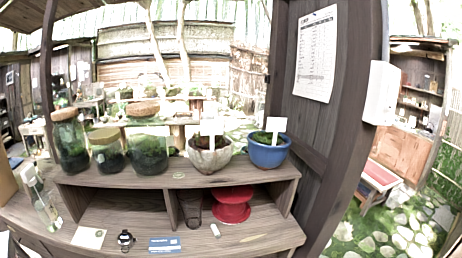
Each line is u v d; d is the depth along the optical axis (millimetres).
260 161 431
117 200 496
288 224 477
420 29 1665
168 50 4561
